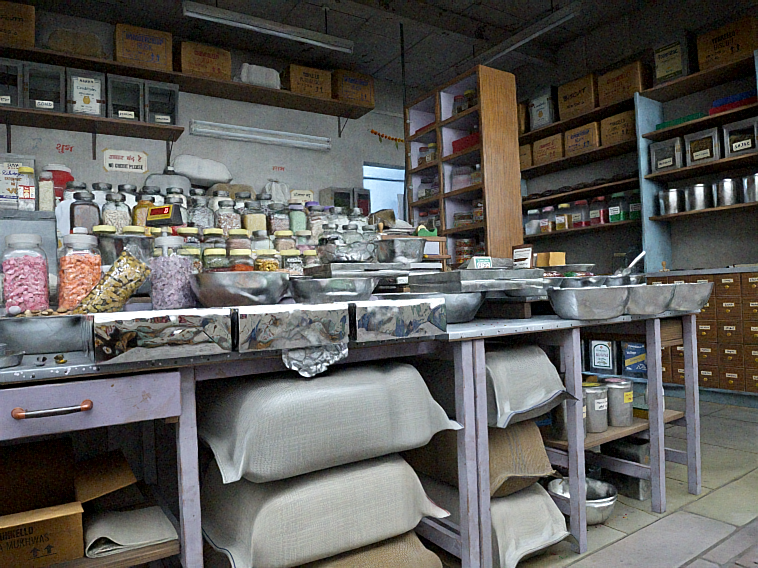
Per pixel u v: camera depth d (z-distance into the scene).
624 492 1.890
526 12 3.961
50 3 3.524
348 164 4.910
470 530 1.269
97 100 3.555
